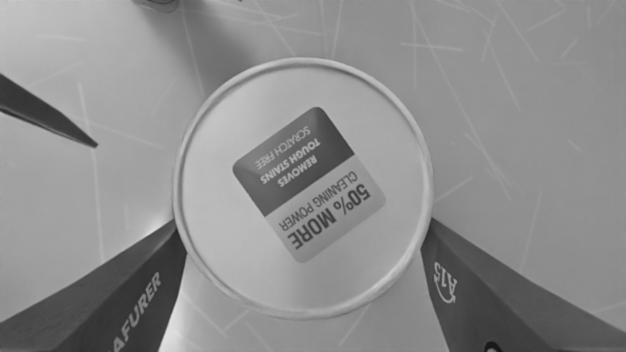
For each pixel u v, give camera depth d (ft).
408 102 1.477
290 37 1.488
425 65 1.524
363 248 0.381
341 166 0.380
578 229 1.429
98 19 1.420
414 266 1.329
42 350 0.221
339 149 0.380
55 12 1.408
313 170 0.379
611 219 1.453
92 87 1.356
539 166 1.473
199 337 1.203
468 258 0.327
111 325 0.282
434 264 0.372
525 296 0.279
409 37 1.547
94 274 0.303
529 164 1.471
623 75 1.619
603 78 1.604
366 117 0.382
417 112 1.471
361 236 0.381
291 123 0.379
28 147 1.283
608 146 1.528
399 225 0.382
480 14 1.612
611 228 1.445
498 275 0.303
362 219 0.380
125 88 1.368
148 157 1.319
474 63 1.551
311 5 1.533
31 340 0.236
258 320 1.234
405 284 1.311
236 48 1.452
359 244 0.381
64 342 0.237
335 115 0.382
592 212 1.452
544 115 1.529
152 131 1.342
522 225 1.408
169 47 1.424
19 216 1.229
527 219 1.416
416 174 0.383
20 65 1.347
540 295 0.280
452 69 1.533
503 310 0.274
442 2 1.605
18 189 1.248
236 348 1.207
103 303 0.271
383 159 0.382
